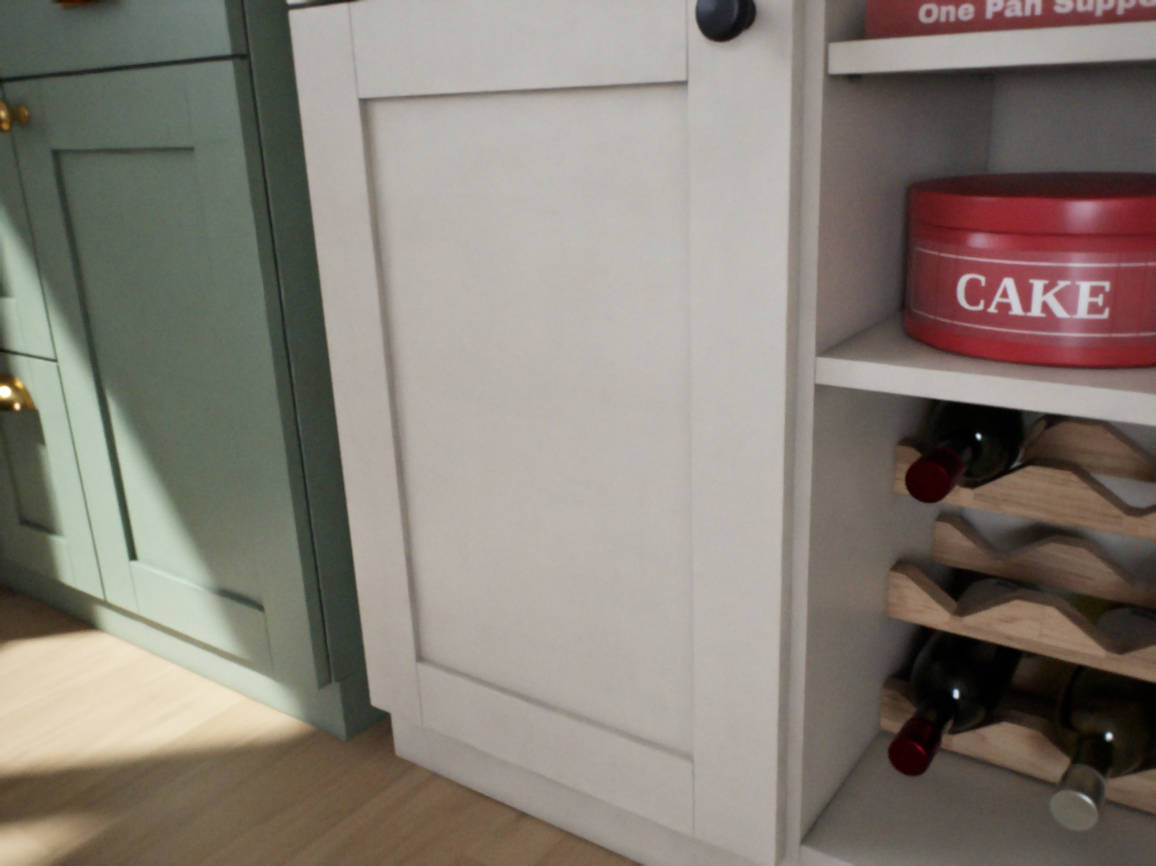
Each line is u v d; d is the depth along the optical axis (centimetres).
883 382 64.2
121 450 115.6
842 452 73.2
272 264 92.5
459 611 91.5
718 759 77.8
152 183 98.4
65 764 107.3
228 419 102.0
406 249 82.9
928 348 67.2
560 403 78.1
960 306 64.1
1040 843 77.1
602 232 71.7
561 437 79.0
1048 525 99.5
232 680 119.1
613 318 73.1
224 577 110.5
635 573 78.5
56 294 112.9
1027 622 80.8
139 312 105.8
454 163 77.6
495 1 70.5
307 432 98.4
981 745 86.0
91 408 115.3
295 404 97.1
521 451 81.8
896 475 83.7
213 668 120.9
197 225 96.2
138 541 119.1
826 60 61.1
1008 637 82.1
